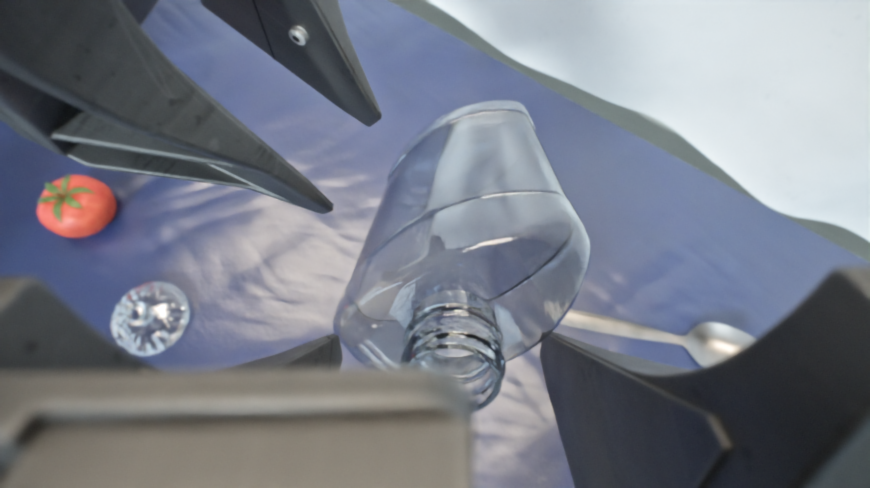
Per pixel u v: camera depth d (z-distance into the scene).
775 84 0.401
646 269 0.454
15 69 0.068
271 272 0.437
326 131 0.495
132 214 0.452
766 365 0.054
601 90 0.516
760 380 0.055
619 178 0.489
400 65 0.530
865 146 0.378
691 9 0.392
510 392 0.408
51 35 0.070
